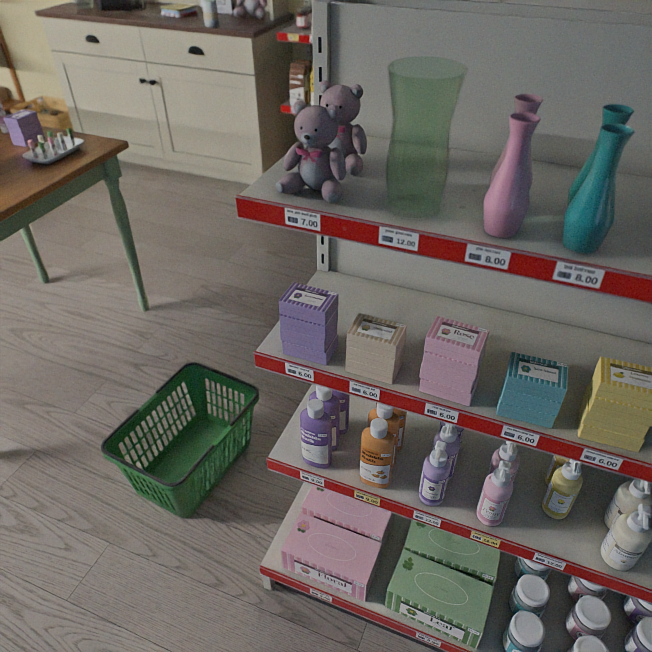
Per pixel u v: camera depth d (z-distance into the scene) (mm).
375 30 972
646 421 870
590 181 710
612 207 719
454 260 807
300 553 1393
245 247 2913
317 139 824
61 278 2704
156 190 3417
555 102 932
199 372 1907
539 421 952
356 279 1293
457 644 1310
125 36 3138
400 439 1298
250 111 3118
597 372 895
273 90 3209
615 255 757
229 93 3111
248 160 3324
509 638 1263
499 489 1106
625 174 950
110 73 3332
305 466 1295
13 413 2047
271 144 3343
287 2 3137
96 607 1515
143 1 3451
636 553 1056
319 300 1019
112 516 1725
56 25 3268
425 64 974
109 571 1592
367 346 999
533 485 1254
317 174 862
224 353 2290
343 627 1474
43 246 2928
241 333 2386
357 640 1449
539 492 1240
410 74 993
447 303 1222
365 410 1426
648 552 1132
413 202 876
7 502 1764
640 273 717
